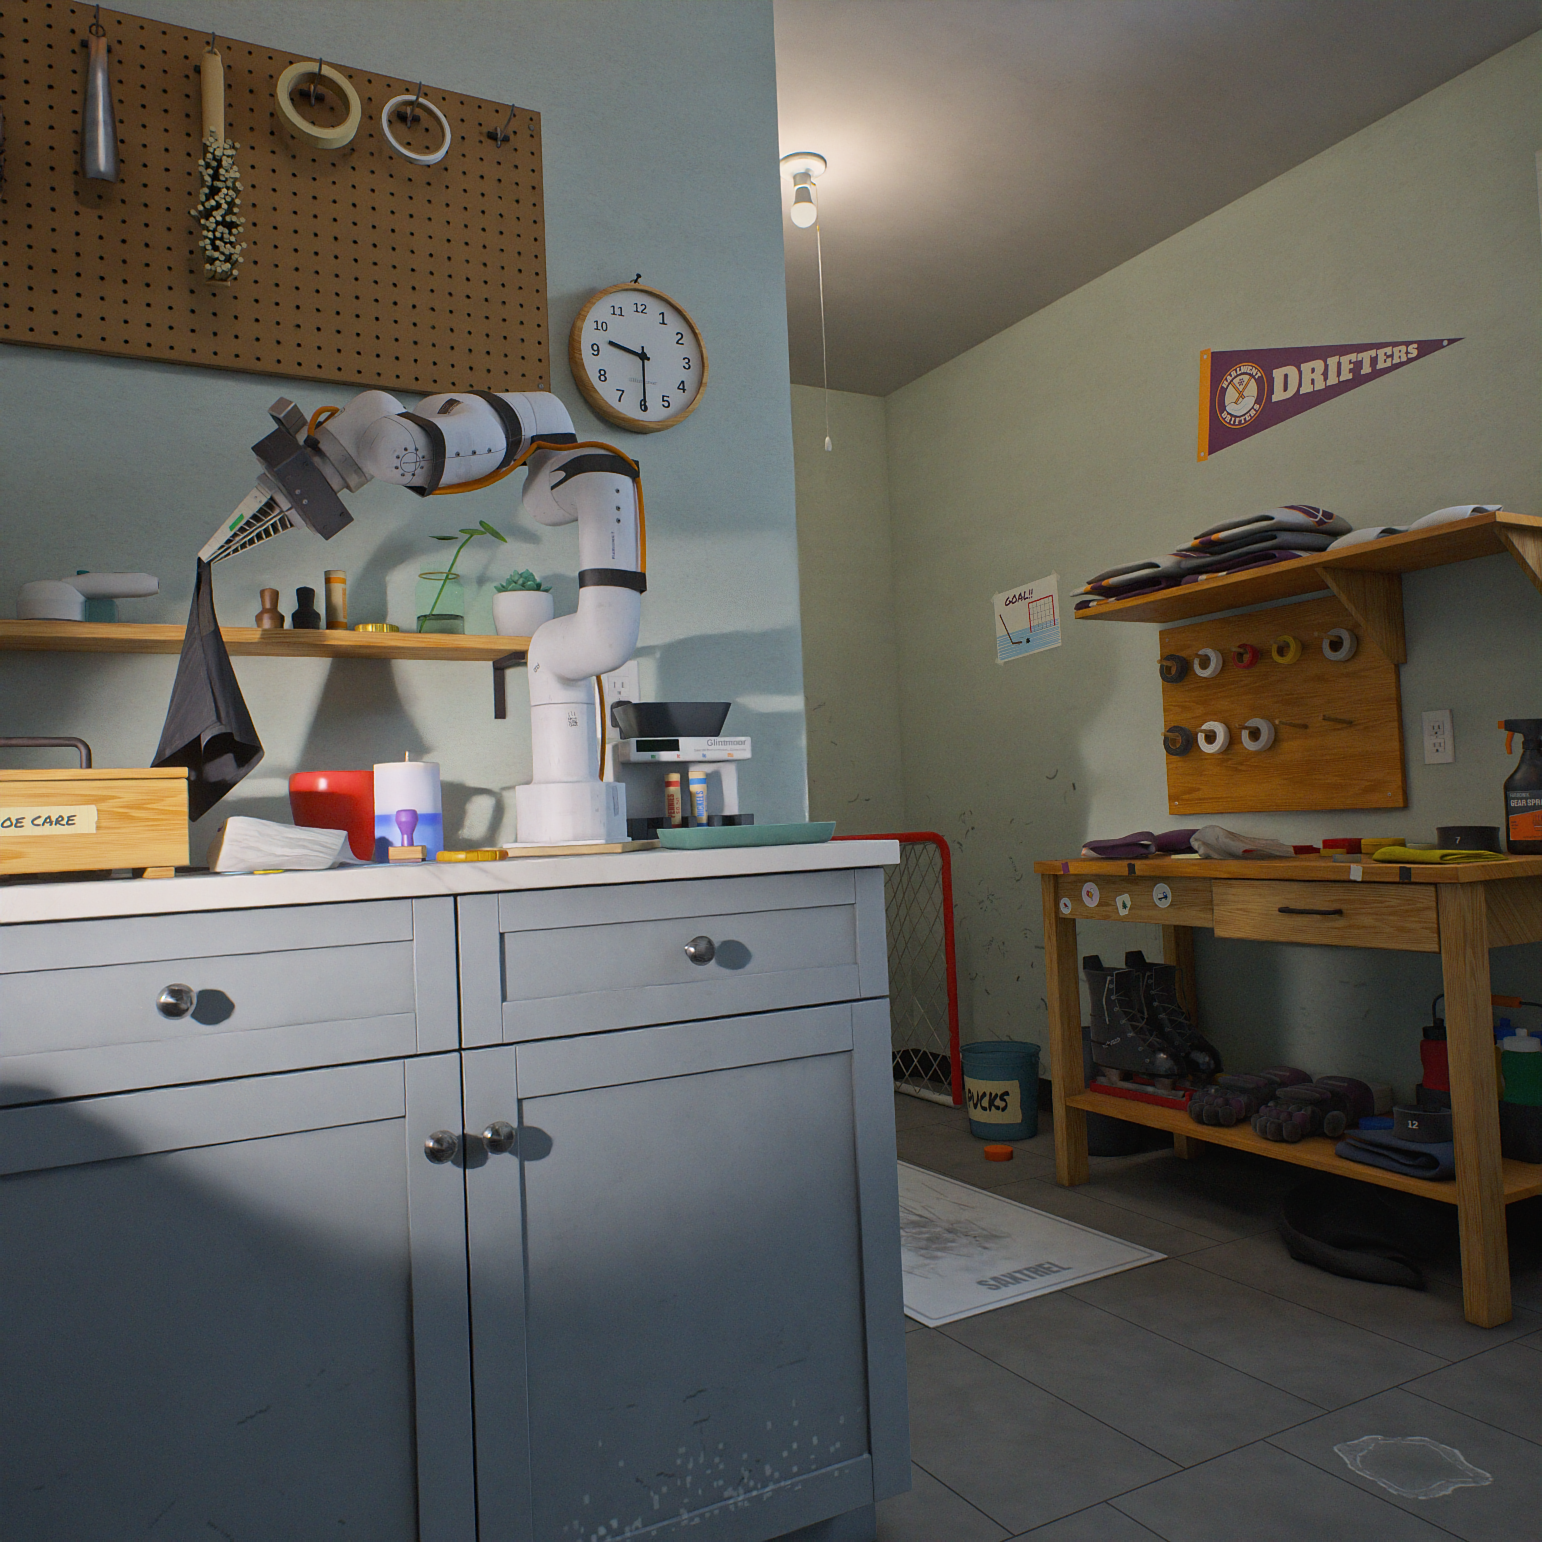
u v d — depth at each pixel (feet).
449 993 4.343
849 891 5.137
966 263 11.565
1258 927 8.539
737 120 6.697
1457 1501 5.471
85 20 5.159
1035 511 12.831
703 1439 4.719
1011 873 13.262
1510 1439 5.973
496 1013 4.417
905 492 14.815
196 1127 3.946
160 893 3.875
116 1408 3.816
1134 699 11.683
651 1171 4.680
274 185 5.477
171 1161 3.925
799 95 8.766
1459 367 8.903
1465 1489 5.563
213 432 5.373
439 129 5.842
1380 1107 9.281
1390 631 9.212
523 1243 4.437
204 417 5.359
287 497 4.634
